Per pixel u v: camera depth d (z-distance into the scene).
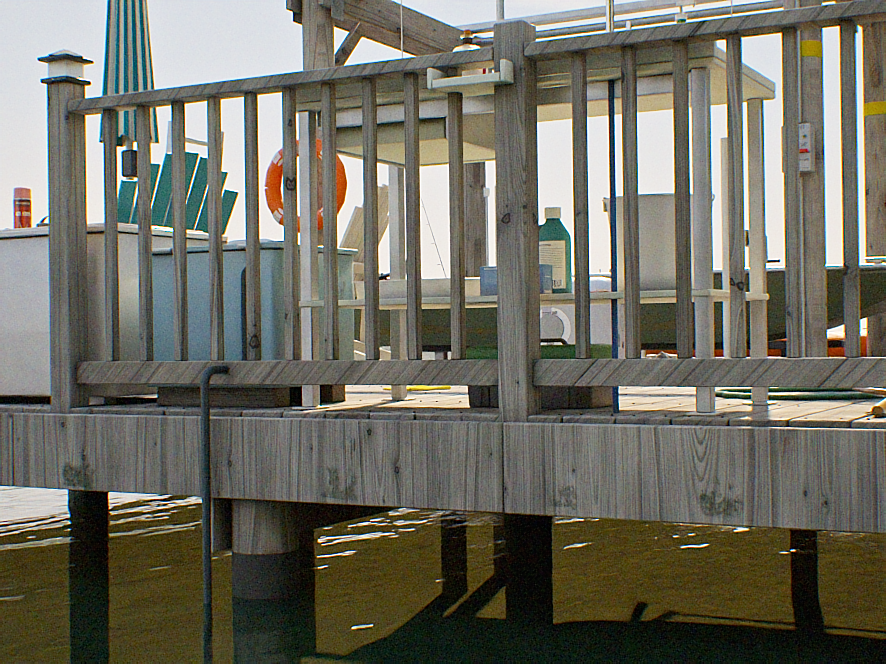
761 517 3.167
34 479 4.256
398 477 3.631
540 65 3.594
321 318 4.261
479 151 4.117
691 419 3.292
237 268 4.114
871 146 8.795
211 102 4.009
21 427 4.282
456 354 3.622
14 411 4.353
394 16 8.975
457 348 3.621
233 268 4.121
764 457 3.164
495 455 3.494
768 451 3.160
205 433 3.884
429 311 8.630
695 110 3.414
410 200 3.689
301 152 3.979
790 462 3.135
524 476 3.456
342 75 3.759
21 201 5.101
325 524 4.499
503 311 3.525
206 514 3.883
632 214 3.387
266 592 3.930
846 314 3.140
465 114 3.780
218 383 3.995
